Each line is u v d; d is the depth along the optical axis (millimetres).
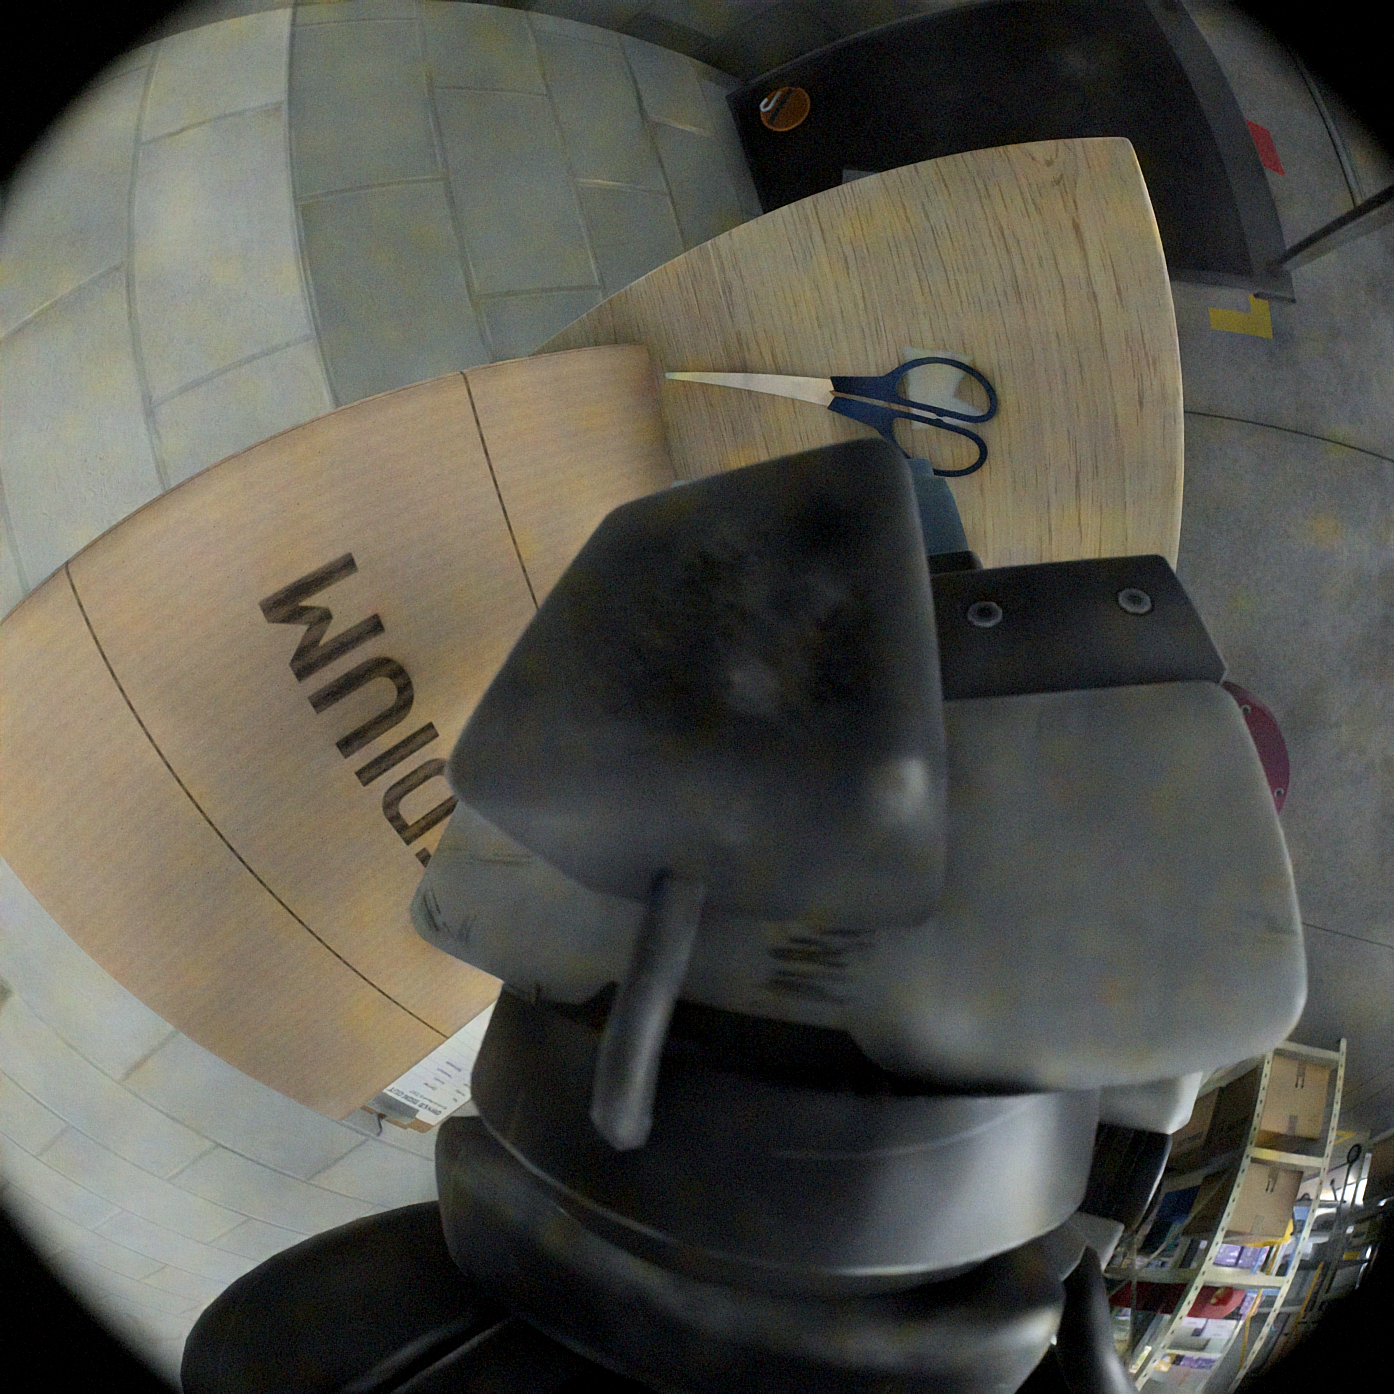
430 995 233
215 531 117
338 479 151
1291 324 243
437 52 190
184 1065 273
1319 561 404
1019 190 86
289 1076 160
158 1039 252
